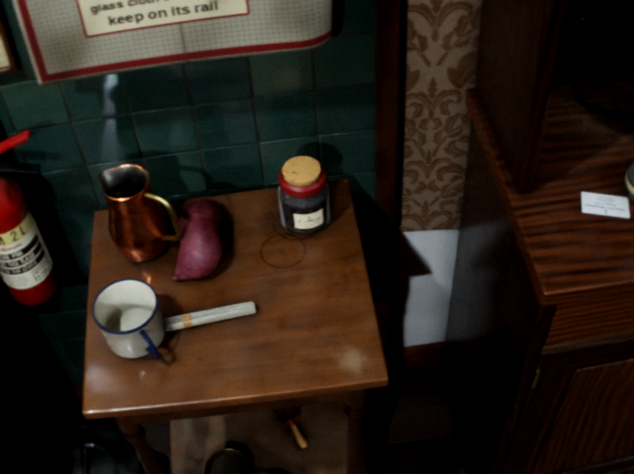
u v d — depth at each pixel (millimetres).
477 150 1404
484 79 1289
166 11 1084
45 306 1475
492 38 1204
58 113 1306
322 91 1345
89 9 1063
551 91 1351
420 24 1269
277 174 1478
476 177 1438
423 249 1701
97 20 1079
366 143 1446
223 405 1190
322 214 1350
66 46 1104
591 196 1184
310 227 1357
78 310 1714
